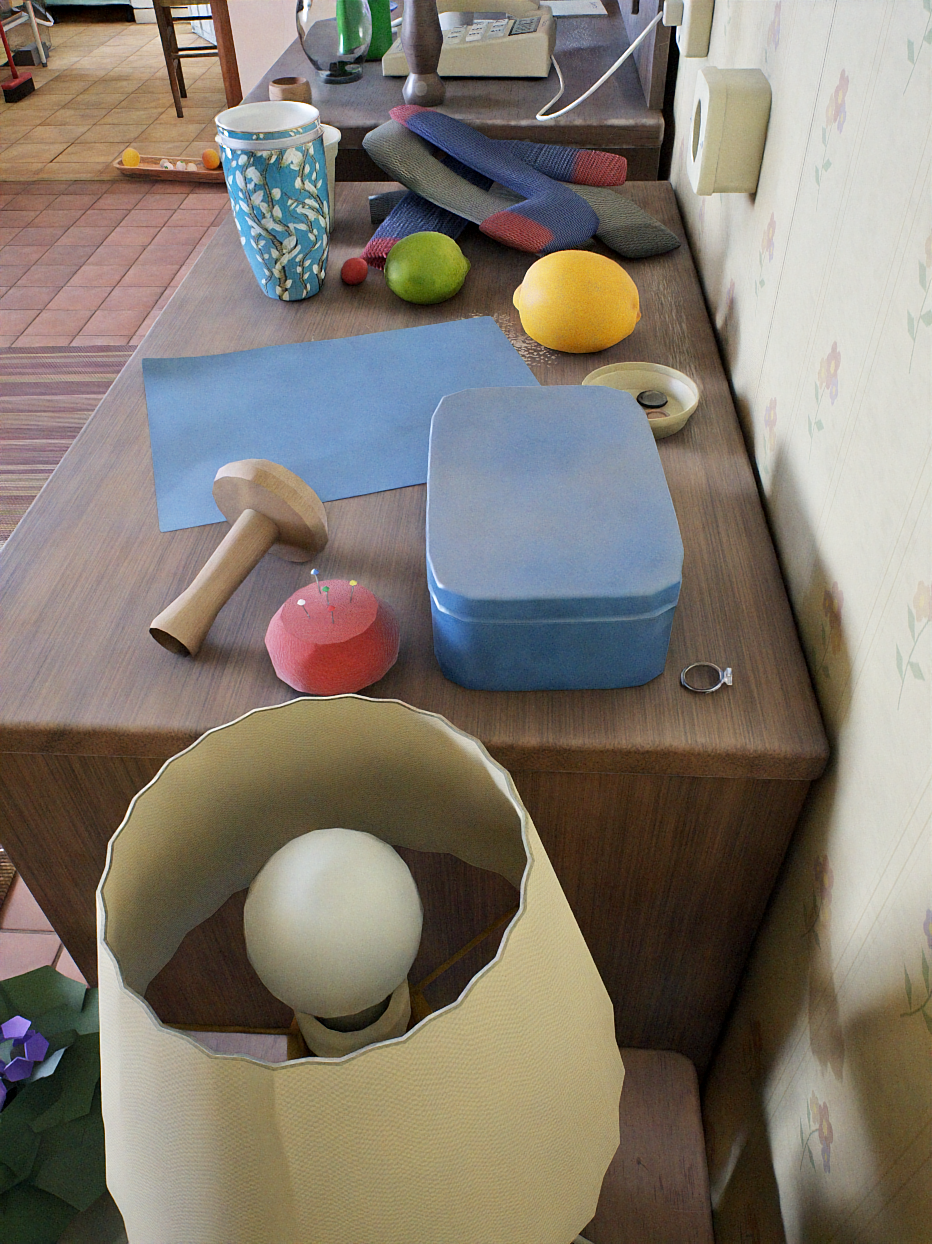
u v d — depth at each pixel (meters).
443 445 0.523
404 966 0.303
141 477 0.619
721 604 0.517
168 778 0.319
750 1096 0.592
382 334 0.758
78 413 2.343
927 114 0.359
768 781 0.466
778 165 0.581
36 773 0.498
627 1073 0.560
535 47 1.106
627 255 0.849
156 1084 0.265
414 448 0.636
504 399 0.558
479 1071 0.267
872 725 0.402
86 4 5.728
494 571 0.443
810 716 0.457
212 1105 0.254
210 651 0.498
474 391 0.565
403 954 0.301
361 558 0.553
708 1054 0.682
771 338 0.589
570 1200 0.331
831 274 0.473
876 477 0.405
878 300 0.407
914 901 0.355
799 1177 0.486
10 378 2.483
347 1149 0.258
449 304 0.800
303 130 0.716
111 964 0.265
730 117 0.608
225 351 0.746
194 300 0.817
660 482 0.492
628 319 0.695
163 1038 0.250
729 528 0.566
